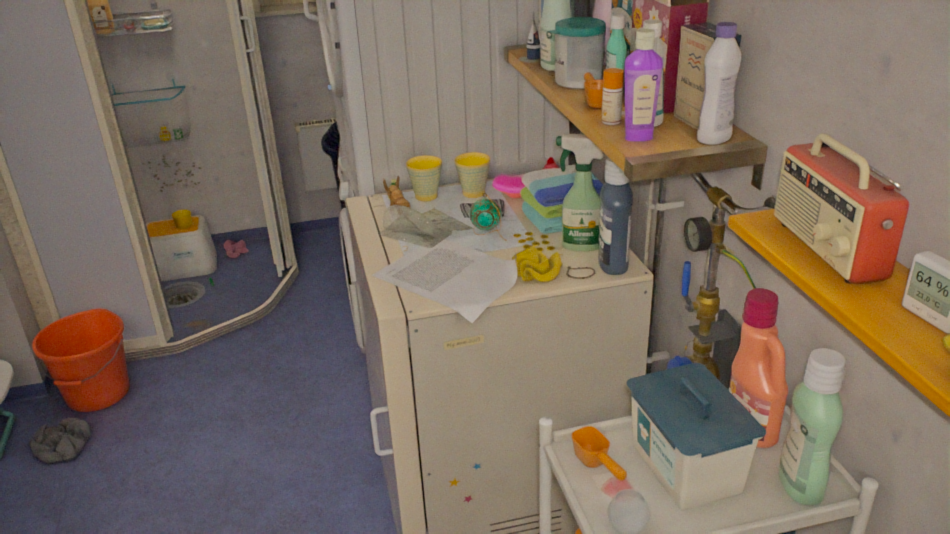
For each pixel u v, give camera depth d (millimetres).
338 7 1917
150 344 3076
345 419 2737
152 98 3482
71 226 2797
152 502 2445
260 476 2521
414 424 1774
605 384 1846
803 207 1163
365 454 2586
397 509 1989
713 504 1262
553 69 1841
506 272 1763
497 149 2184
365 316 2062
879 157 1153
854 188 1064
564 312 1723
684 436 1207
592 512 1258
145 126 3530
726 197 1461
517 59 1952
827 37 1222
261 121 3502
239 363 3036
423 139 2119
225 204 3781
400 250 1871
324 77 3610
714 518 1238
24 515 2421
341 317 3278
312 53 3549
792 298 1418
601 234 1717
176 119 3547
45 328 2824
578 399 1849
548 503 1459
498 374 1760
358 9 1926
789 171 1191
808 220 1154
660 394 1293
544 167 2128
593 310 1738
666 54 1525
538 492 1961
